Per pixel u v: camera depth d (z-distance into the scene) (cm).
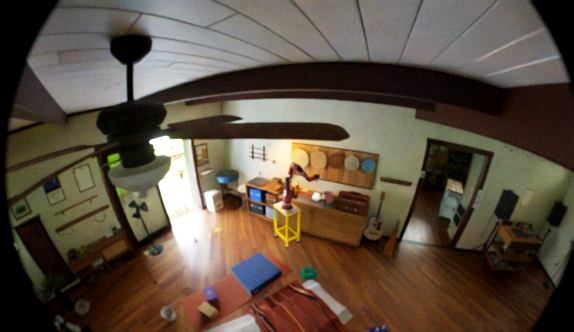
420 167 262.4
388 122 267.0
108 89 79.7
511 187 178.5
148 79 86.7
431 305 168.0
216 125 47.6
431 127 236.1
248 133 42.3
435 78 61.1
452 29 24.3
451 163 506.0
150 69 66.2
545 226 129.2
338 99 195.8
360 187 319.7
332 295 215.5
